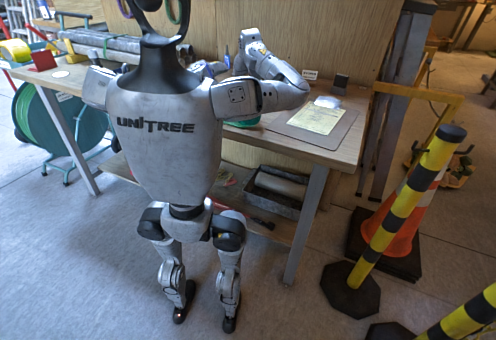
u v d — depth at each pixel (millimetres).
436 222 1628
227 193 1519
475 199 1801
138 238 1486
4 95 3034
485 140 2443
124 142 487
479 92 3430
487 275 1348
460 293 1269
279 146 741
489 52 5012
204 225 656
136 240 1475
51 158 1905
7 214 1606
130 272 1320
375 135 1511
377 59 1051
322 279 1287
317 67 1173
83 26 2181
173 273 921
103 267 1339
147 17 1421
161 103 420
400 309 1203
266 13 1137
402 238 1268
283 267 1360
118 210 1652
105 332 1102
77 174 1926
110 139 2130
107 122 2028
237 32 1245
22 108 1552
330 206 1719
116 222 1575
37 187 1805
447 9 4710
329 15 1036
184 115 425
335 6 1010
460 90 3474
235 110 443
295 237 1030
